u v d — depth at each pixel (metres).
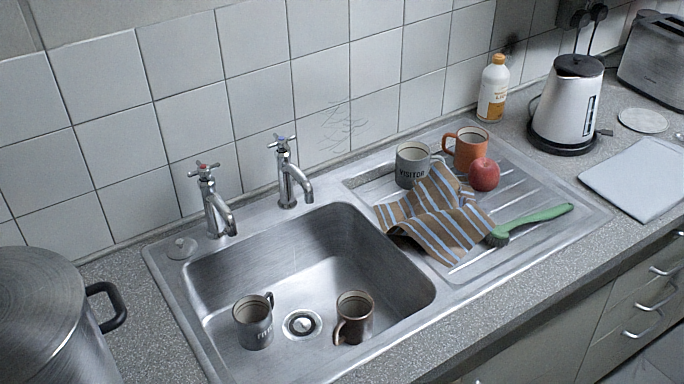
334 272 1.462
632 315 1.708
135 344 1.101
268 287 1.425
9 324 0.629
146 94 1.142
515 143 1.580
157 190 1.274
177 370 1.057
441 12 1.456
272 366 1.257
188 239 1.302
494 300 1.168
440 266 1.246
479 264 1.249
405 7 1.384
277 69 1.279
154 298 1.186
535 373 1.505
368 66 1.418
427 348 1.084
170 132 1.216
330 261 1.491
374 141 1.570
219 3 1.137
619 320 1.663
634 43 1.730
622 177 1.422
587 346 1.627
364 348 1.083
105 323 0.712
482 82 1.608
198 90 1.200
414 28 1.435
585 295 1.402
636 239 1.293
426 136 1.608
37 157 1.090
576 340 1.546
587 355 1.672
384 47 1.414
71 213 1.190
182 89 1.179
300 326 1.332
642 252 1.464
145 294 1.194
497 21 1.586
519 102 1.741
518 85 1.794
